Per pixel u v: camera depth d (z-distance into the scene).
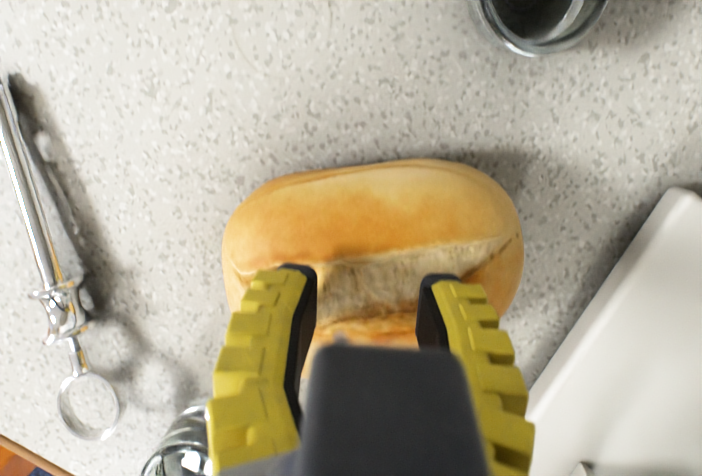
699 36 0.216
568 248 0.236
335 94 0.221
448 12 0.214
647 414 0.231
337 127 0.224
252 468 0.094
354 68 0.218
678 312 0.220
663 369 0.226
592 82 0.220
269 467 0.095
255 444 0.101
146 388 0.251
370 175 0.190
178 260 0.237
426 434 0.059
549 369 0.237
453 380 0.068
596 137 0.225
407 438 0.059
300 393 0.252
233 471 0.094
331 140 0.225
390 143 0.225
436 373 0.069
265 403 0.112
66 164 0.227
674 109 0.223
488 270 0.181
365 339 0.182
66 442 0.258
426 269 0.178
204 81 0.219
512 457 0.105
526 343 0.247
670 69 0.219
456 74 0.219
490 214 0.184
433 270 0.178
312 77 0.219
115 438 0.258
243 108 0.222
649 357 0.225
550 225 0.234
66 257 0.236
